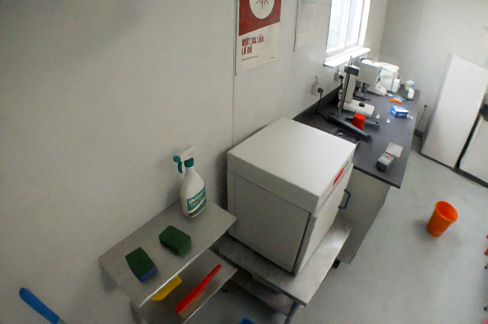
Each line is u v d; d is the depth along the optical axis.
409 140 1.597
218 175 1.160
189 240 0.811
